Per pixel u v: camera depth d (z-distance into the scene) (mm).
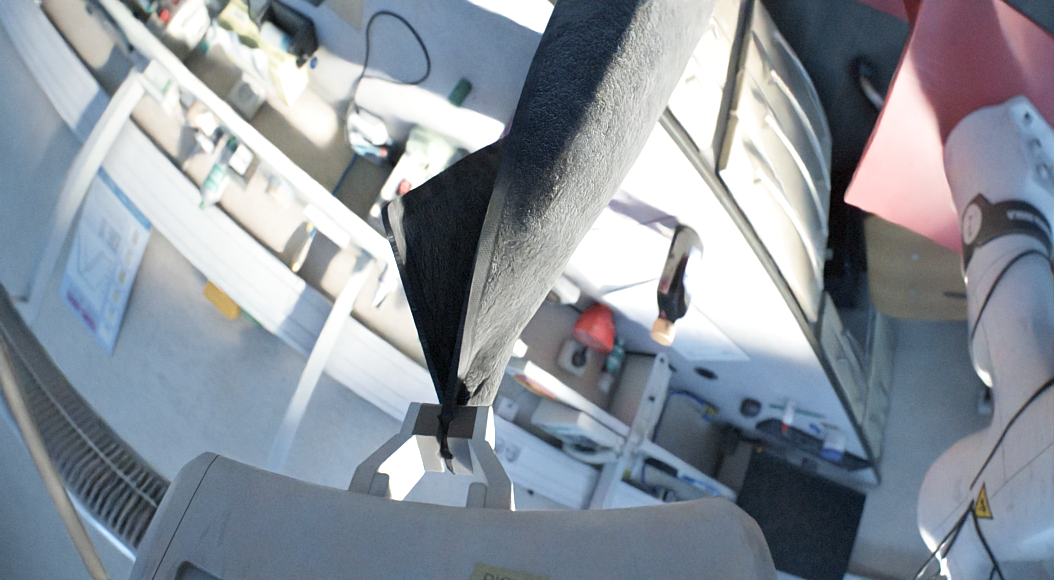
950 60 215
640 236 607
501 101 504
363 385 748
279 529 82
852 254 1033
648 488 1207
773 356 688
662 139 417
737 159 516
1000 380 150
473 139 618
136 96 468
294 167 561
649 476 1211
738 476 1287
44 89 307
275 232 718
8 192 269
